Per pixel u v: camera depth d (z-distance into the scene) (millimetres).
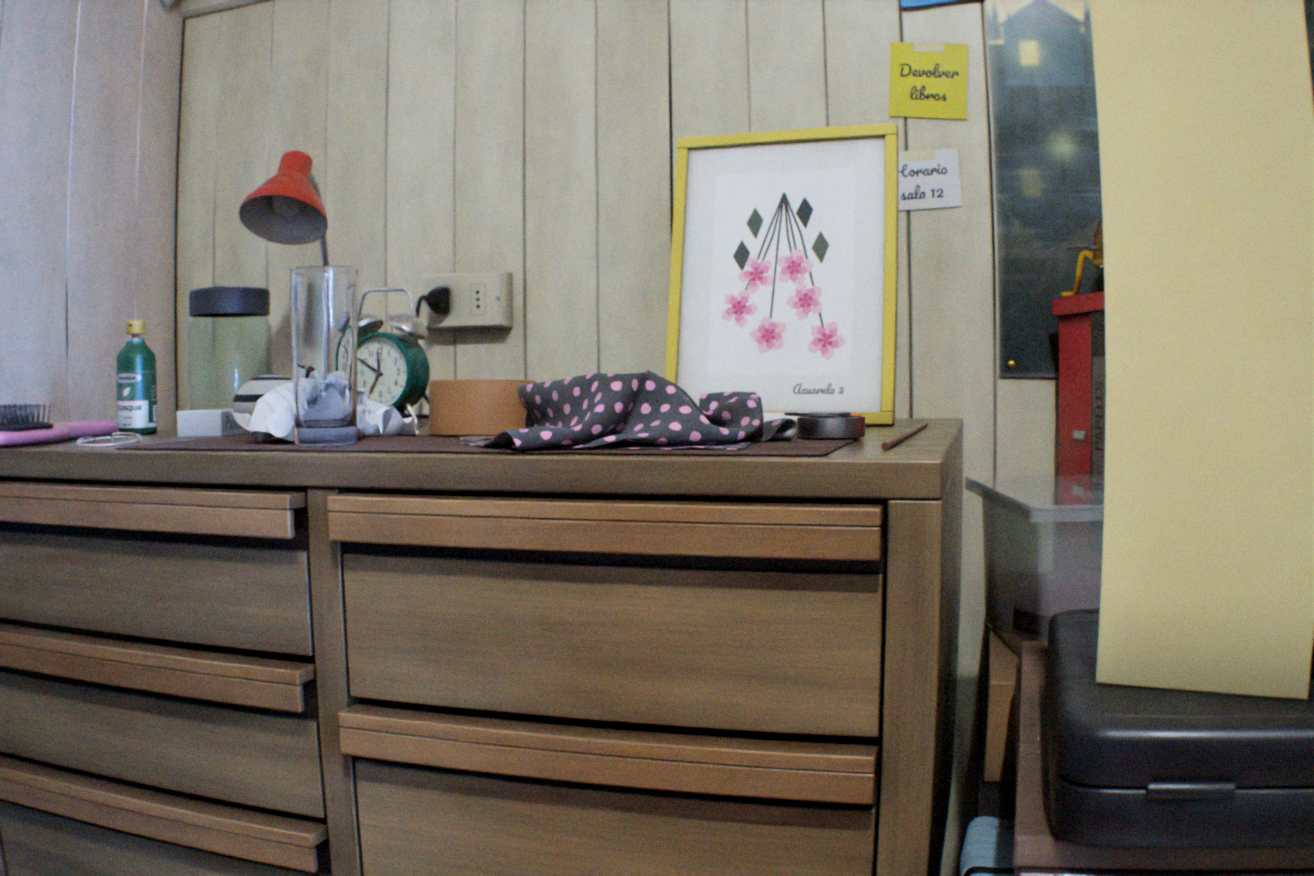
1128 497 525
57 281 1523
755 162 1305
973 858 767
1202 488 504
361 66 1671
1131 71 510
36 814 1001
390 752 854
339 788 894
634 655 817
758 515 765
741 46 1512
